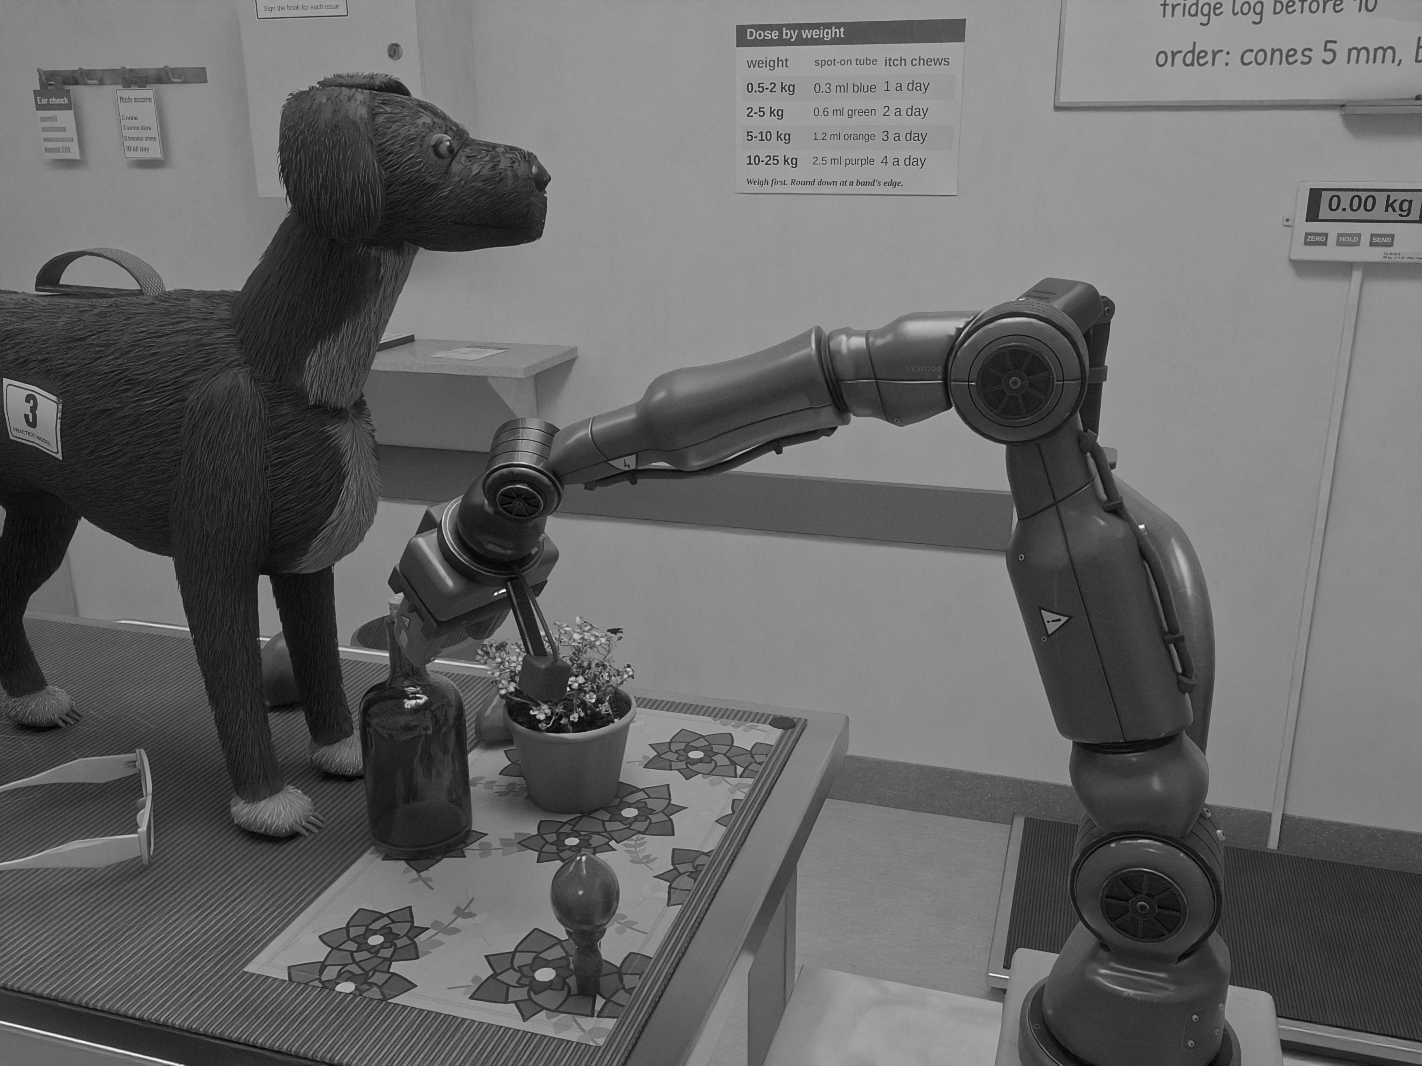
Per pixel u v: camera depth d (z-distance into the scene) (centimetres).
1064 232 230.2
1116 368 234.4
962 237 235.6
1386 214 210.2
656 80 243.8
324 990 83.2
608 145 250.3
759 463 260.3
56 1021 81.0
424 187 84.6
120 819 103.9
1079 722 70.7
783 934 123.4
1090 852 72.5
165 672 132.1
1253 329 225.6
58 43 280.0
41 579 115.3
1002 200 231.7
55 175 290.2
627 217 253.4
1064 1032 75.6
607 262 257.4
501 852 98.8
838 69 233.1
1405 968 209.8
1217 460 233.9
